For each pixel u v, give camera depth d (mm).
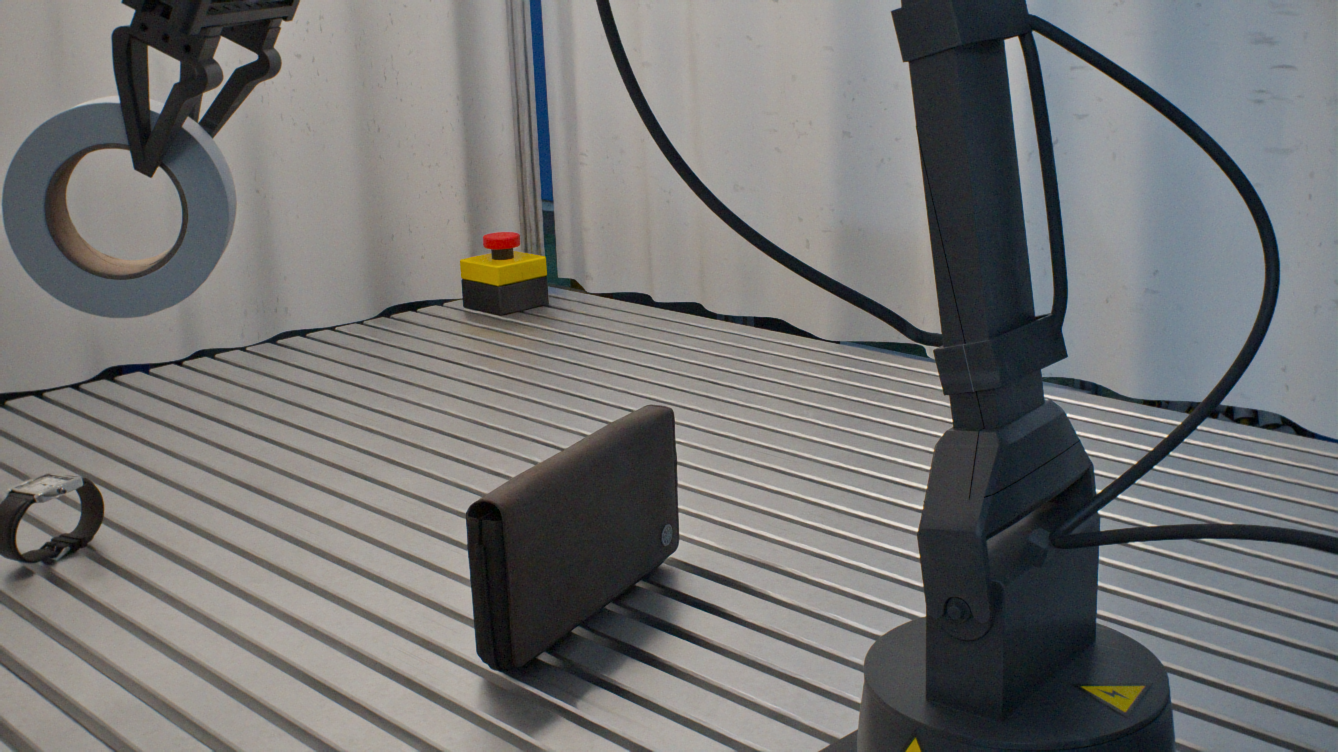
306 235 1610
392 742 768
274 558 1010
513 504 811
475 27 1732
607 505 893
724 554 1001
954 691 606
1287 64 1155
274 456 1218
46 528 1095
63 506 1123
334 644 893
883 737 618
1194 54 1194
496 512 833
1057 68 1280
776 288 1590
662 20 1611
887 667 645
